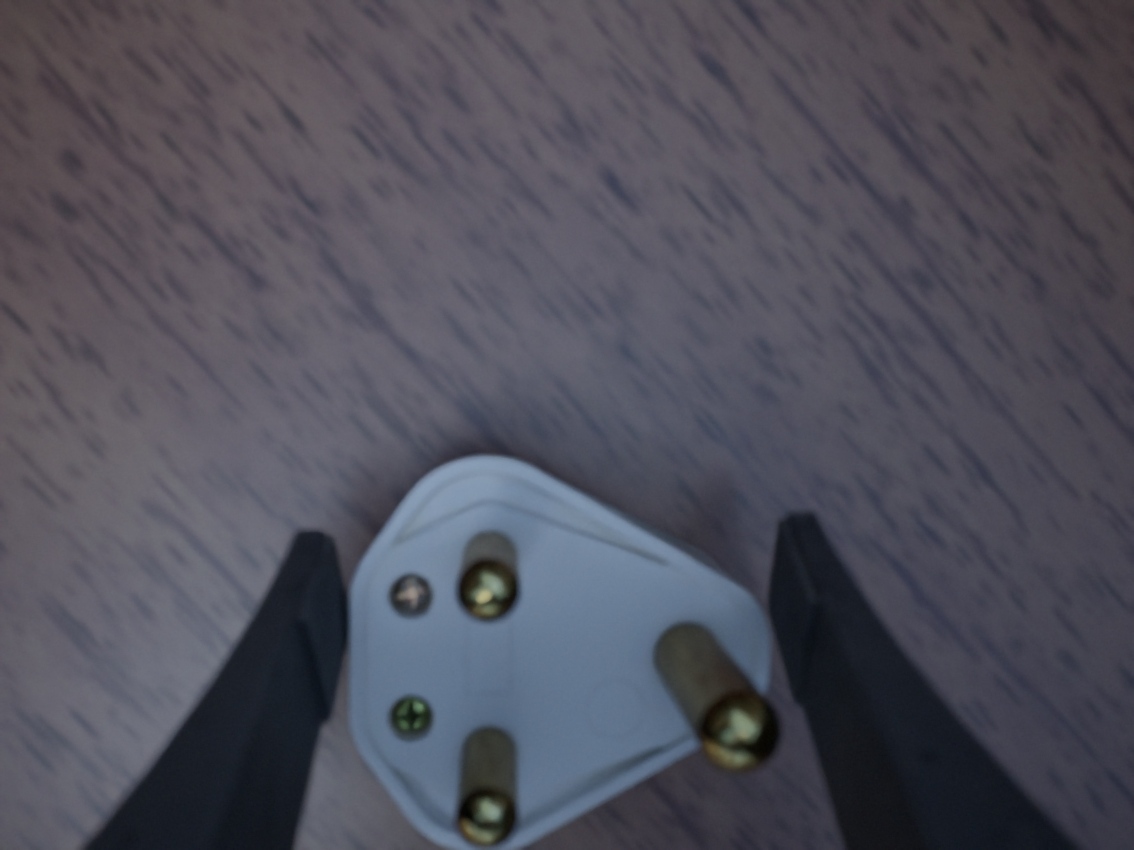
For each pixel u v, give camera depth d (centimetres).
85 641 13.7
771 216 13.9
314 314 13.7
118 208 13.4
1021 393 14.3
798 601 10.5
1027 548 14.5
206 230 13.5
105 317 13.5
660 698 12.0
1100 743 14.7
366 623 11.7
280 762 9.3
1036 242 14.2
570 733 12.0
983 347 14.2
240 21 13.4
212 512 13.7
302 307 13.6
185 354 13.6
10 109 13.3
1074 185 14.2
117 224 13.4
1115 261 14.3
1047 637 14.6
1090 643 14.6
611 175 13.8
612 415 14.0
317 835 14.1
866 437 14.2
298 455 13.8
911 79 13.9
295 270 13.6
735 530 14.2
